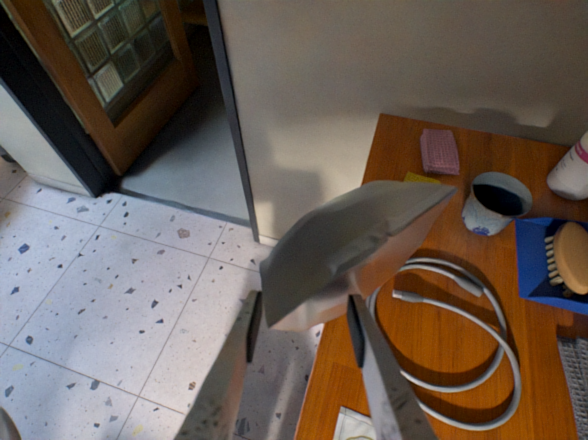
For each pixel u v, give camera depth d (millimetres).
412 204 125
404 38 701
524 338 479
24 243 1646
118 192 1812
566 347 462
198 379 1286
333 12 703
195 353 1339
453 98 770
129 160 1889
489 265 544
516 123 771
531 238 567
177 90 2128
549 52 641
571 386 435
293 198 1263
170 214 1726
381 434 91
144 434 1189
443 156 648
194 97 2270
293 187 1210
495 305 501
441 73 734
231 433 95
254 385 1270
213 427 76
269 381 1277
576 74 657
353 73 796
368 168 668
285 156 1094
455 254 557
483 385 447
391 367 98
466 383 443
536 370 456
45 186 1851
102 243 1637
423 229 143
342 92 845
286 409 1223
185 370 1305
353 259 116
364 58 760
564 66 652
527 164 665
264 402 1237
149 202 1773
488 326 479
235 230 1663
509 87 714
